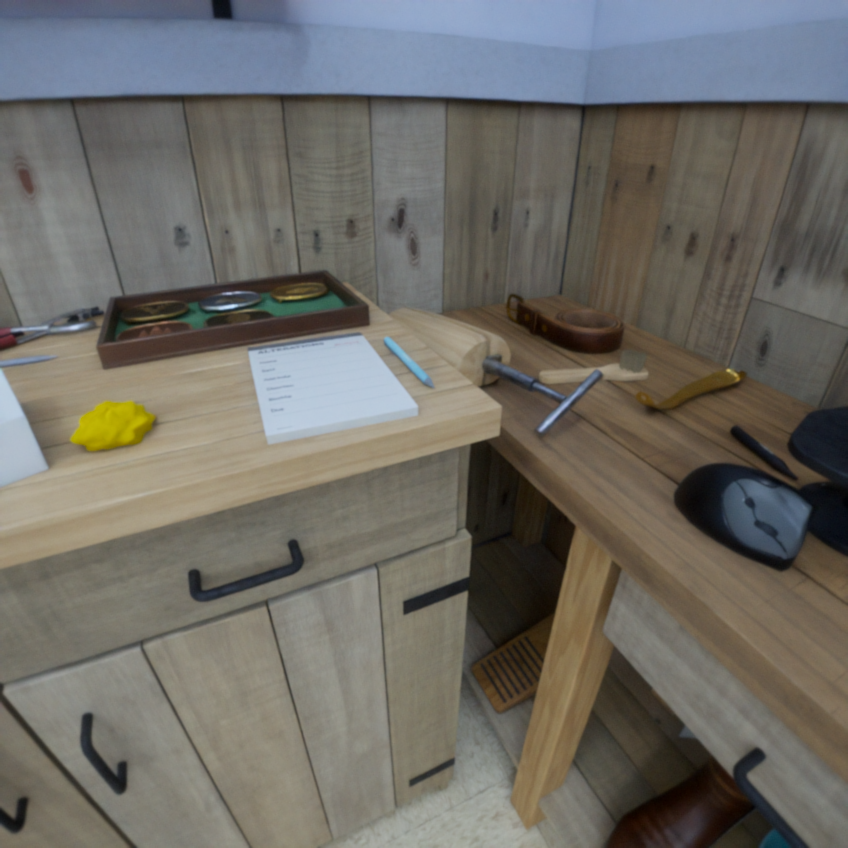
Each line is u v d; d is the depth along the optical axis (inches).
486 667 40.46
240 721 22.03
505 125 34.80
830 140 23.03
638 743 35.92
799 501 15.61
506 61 31.91
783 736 13.67
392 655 24.57
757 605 14.86
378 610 22.40
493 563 51.63
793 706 12.80
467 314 38.05
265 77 26.72
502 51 31.49
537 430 21.99
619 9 31.70
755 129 26.09
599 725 37.17
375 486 18.91
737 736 15.24
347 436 17.32
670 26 28.86
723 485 17.05
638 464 21.30
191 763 21.92
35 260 26.58
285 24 25.91
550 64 33.25
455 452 19.90
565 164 38.33
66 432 17.44
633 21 31.02
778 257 26.76
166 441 16.98
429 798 37.54
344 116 30.12
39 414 18.55
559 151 37.57
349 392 19.39
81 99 24.24
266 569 18.49
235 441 17.01
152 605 17.00
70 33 22.24
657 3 29.19
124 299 27.88
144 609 16.93
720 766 27.57
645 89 30.80
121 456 16.18
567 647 24.94
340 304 29.15
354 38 27.63
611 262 38.04
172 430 17.60
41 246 26.41
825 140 23.23
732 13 25.45
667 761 34.74
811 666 13.02
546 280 42.90
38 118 23.77
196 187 28.52
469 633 44.39
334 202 32.33
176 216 28.77
